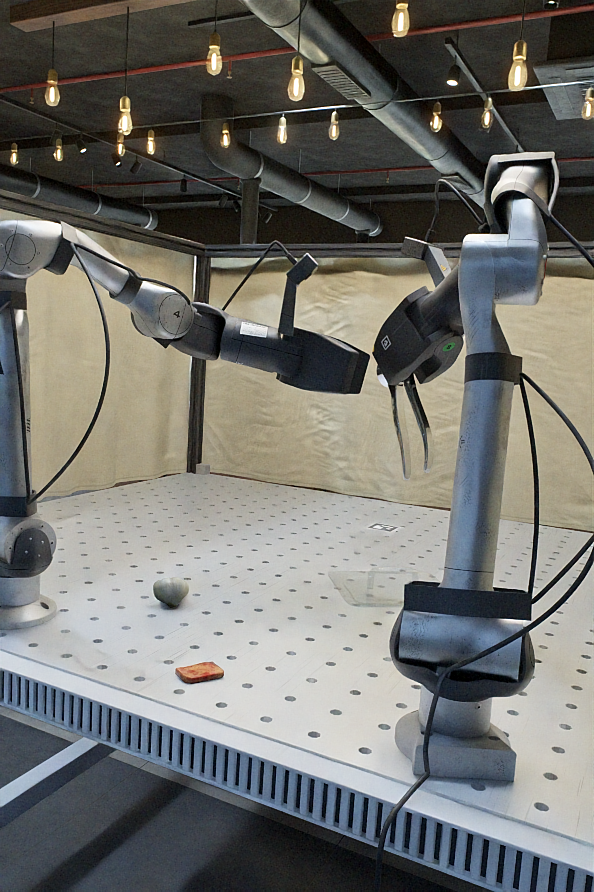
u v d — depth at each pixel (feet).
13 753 6.853
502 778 2.102
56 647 2.815
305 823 6.103
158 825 5.963
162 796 6.345
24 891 5.172
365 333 5.985
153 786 6.480
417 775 2.107
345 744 2.249
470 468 2.215
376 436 6.062
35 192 24.476
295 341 3.447
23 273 2.830
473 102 16.925
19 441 2.957
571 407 5.346
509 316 5.461
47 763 5.447
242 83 17.090
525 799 2.023
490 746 2.110
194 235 33.754
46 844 5.661
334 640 3.050
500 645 2.004
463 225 28.204
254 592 3.582
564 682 2.783
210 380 6.755
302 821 6.126
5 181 23.316
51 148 23.003
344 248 5.869
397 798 2.008
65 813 6.041
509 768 2.098
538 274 2.193
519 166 2.716
